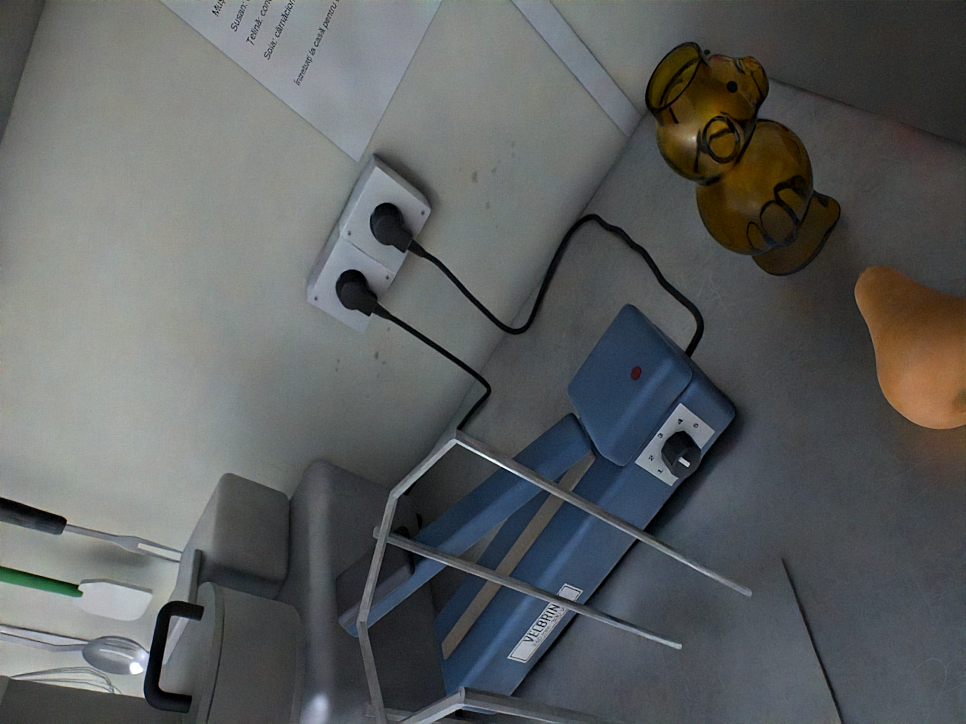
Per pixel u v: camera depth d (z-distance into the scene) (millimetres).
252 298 673
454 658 546
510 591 515
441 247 719
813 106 517
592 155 725
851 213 454
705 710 412
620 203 694
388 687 556
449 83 630
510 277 771
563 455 459
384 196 624
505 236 740
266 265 660
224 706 477
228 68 559
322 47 575
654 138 684
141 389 682
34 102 523
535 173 712
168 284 636
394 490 283
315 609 573
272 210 634
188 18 529
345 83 596
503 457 272
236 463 773
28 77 514
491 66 636
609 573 525
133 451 717
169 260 624
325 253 656
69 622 808
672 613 457
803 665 372
